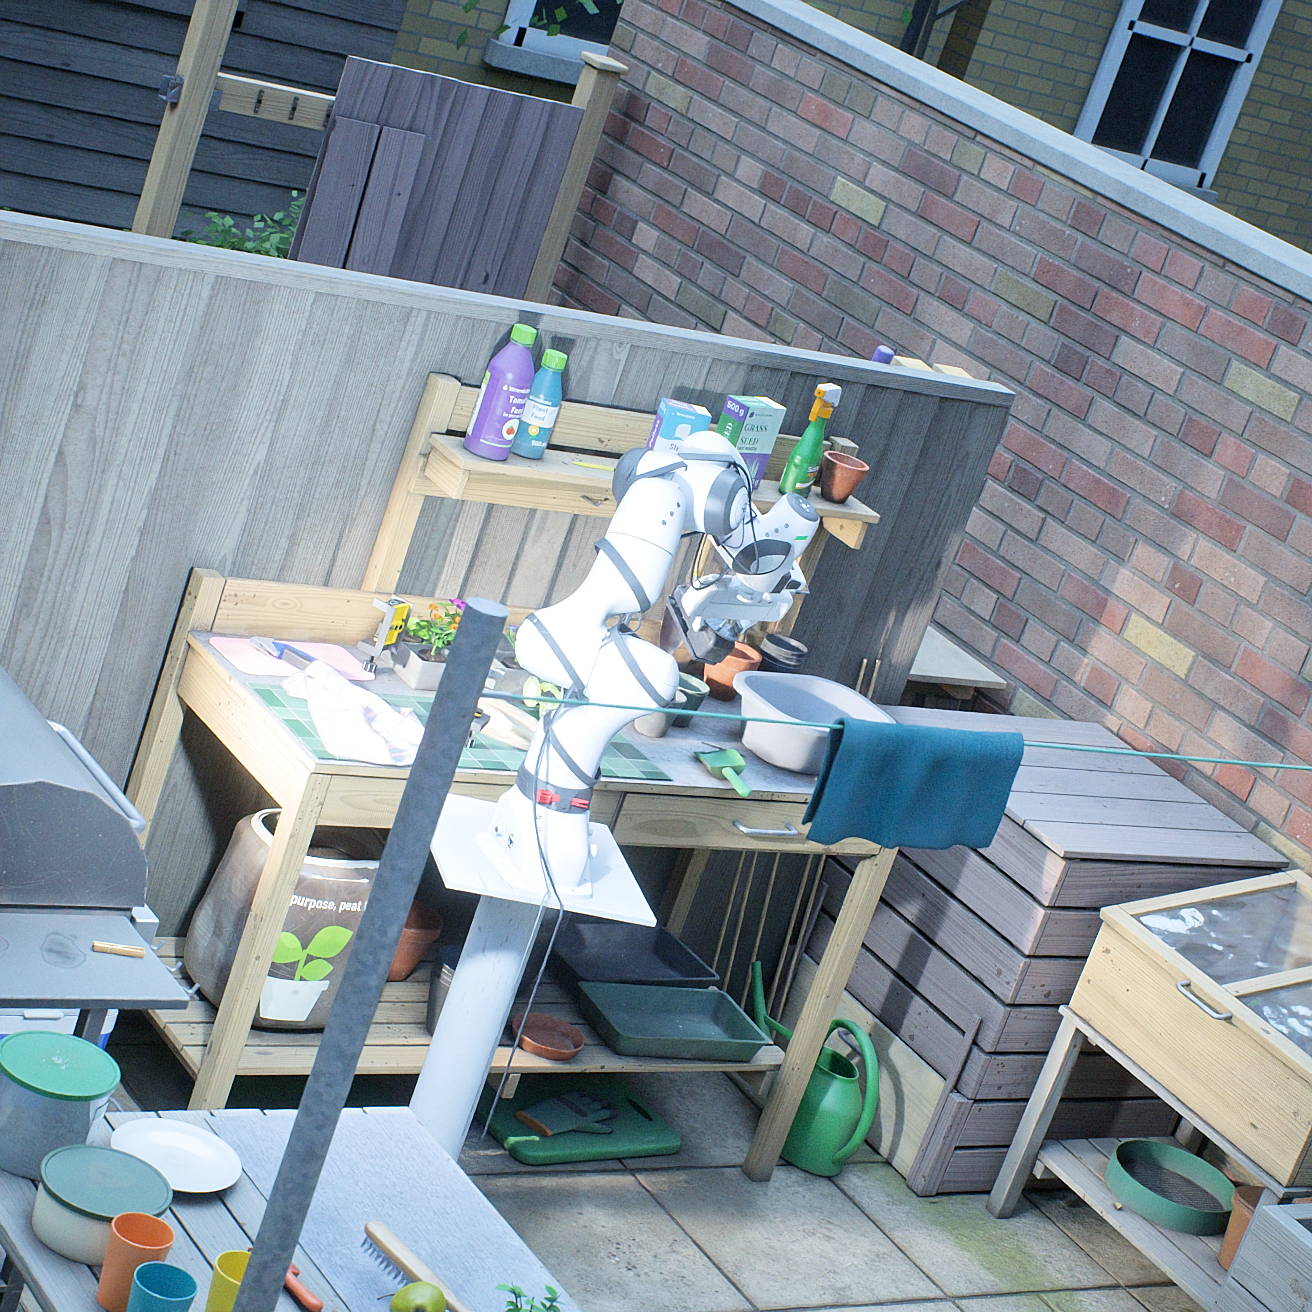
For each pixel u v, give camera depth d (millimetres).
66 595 5280
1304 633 6380
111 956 4263
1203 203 6967
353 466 5474
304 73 9879
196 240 9304
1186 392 6696
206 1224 3833
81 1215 3639
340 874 5332
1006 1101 6199
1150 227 6823
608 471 5589
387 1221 3976
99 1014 4459
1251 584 6505
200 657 5342
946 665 6993
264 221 10046
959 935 6175
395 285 5370
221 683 5276
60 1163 3712
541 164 8324
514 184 8302
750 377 5869
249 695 5175
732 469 4880
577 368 5636
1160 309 6777
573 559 5834
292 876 5077
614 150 8466
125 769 5511
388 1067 5439
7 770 4228
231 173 9897
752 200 7961
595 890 4790
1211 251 6676
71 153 9584
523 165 8290
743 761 5541
